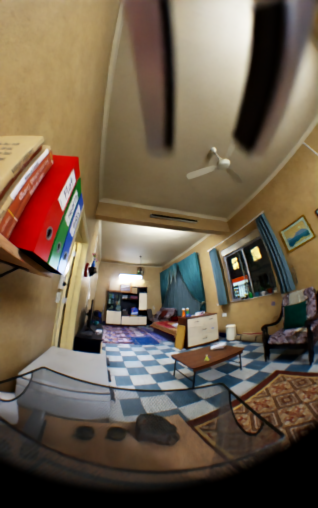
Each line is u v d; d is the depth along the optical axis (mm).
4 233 178
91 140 1390
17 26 120
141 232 4266
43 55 281
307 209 1336
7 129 293
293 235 1555
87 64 651
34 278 579
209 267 3853
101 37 632
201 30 712
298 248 1409
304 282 1122
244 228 2839
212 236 4050
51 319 763
